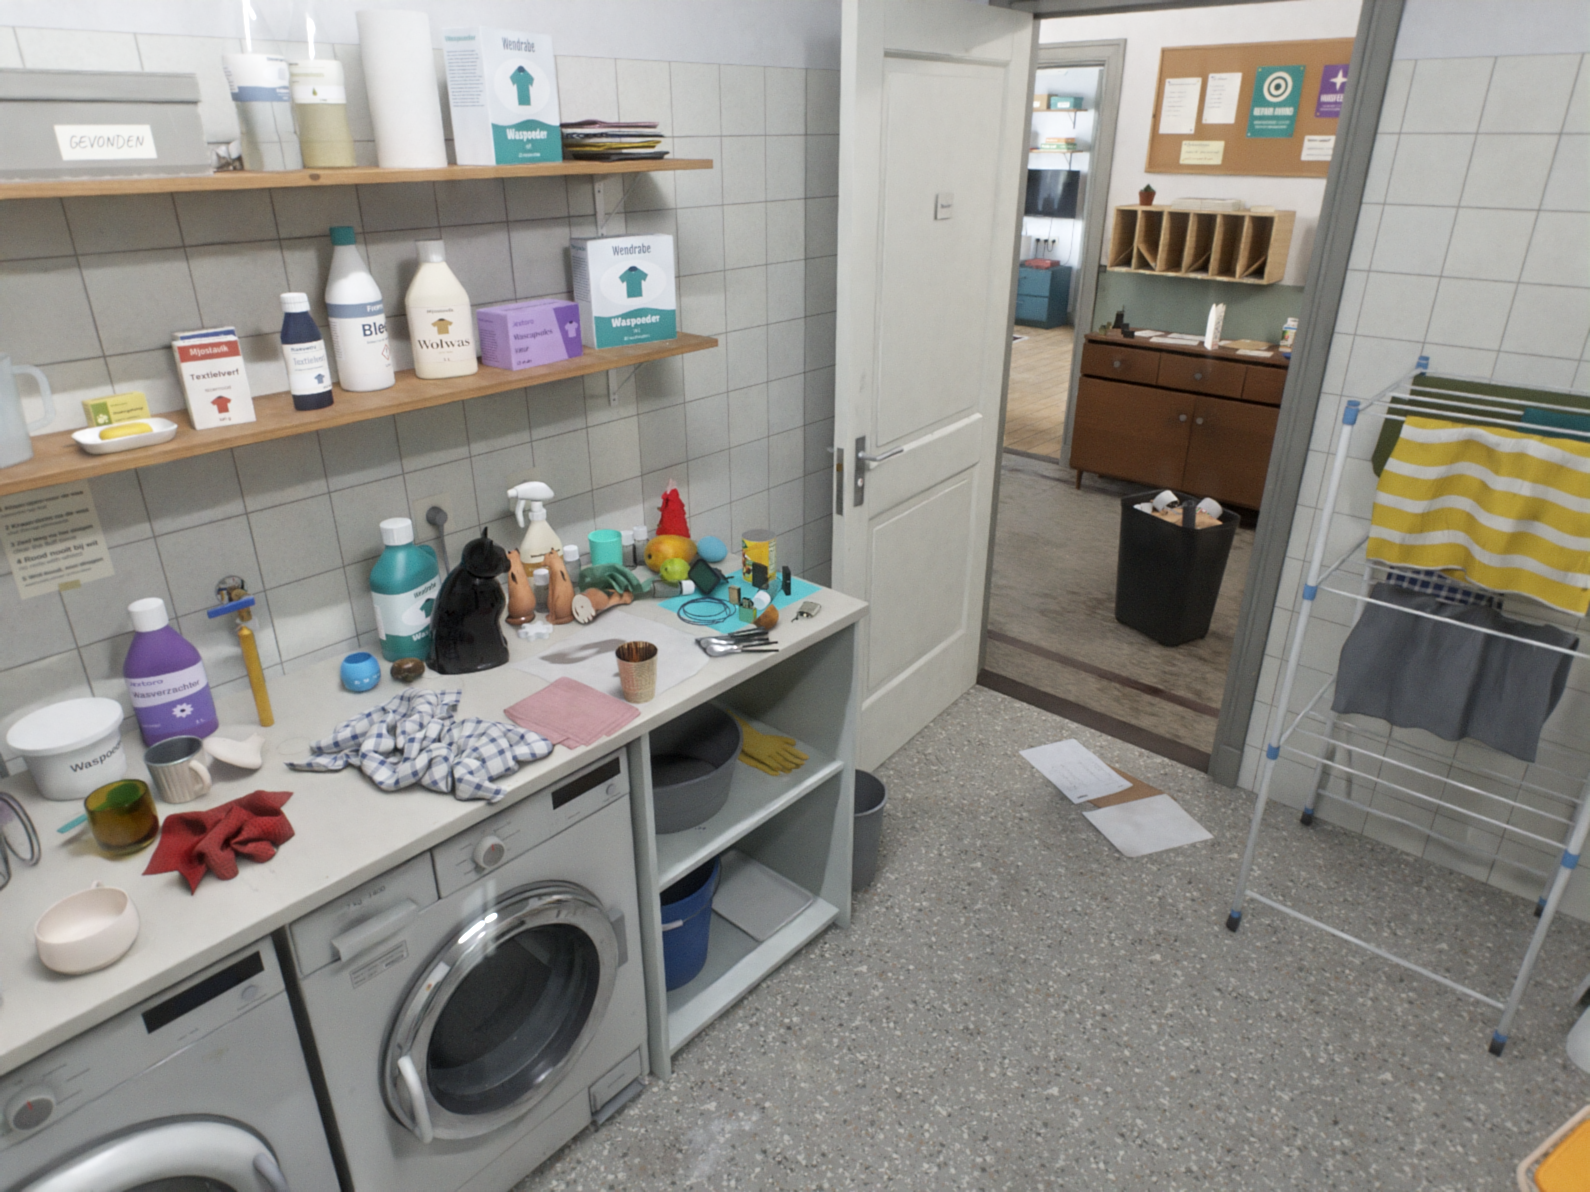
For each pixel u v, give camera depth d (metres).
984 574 3.438
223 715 1.750
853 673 2.226
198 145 1.408
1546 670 1.998
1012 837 2.850
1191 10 4.764
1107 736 3.318
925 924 2.541
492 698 1.798
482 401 2.086
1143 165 5.123
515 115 1.797
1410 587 2.389
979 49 2.587
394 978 1.555
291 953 1.418
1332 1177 1.927
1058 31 5.203
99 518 1.629
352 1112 1.566
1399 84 2.273
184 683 1.633
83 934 1.261
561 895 1.729
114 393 1.597
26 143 1.270
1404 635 2.166
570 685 1.808
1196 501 3.933
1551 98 2.108
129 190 1.346
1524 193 2.185
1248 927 2.527
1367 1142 1.993
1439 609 2.105
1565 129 2.108
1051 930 2.520
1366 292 2.440
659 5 2.139
